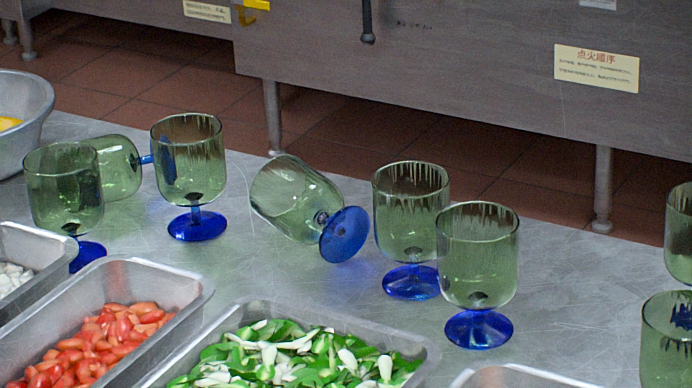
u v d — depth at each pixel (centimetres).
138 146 225.9
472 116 351.1
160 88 442.8
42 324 167.9
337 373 156.8
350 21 357.5
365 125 412.2
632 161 384.1
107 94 441.0
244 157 220.6
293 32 368.2
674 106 321.9
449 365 170.2
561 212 362.4
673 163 381.9
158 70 455.0
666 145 327.2
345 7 356.5
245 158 220.2
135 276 176.2
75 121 235.2
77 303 172.6
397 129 408.8
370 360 158.8
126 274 176.7
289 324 163.8
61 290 170.6
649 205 363.0
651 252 189.9
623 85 326.1
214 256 195.2
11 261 187.0
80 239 201.3
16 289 171.3
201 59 460.8
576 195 369.6
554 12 327.2
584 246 192.2
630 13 317.6
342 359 157.9
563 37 328.8
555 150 392.1
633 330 174.5
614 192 369.9
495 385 153.3
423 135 404.5
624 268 186.8
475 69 344.8
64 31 488.5
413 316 179.8
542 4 327.9
